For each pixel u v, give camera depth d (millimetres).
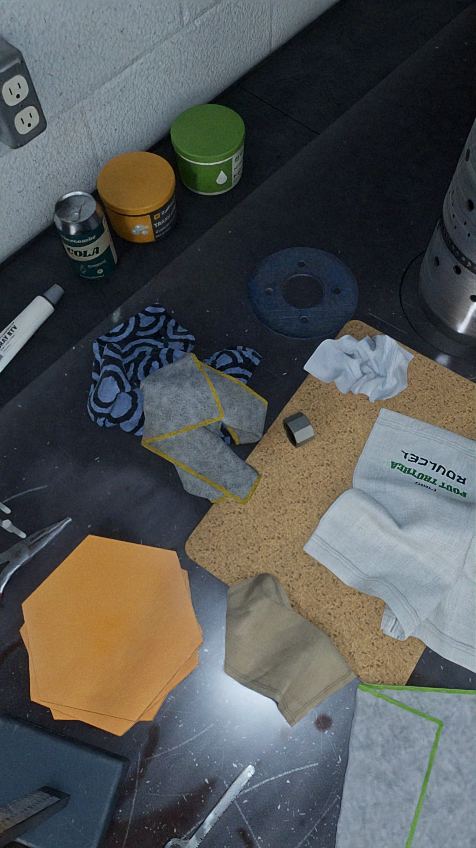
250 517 738
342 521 728
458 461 755
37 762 604
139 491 758
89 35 778
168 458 753
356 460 764
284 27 1063
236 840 608
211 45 955
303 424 745
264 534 729
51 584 661
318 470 760
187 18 884
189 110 917
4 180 818
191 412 740
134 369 778
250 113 1028
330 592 700
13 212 864
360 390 790
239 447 779
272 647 673
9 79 681
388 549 712
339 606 693
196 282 885
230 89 1045
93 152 908
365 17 1123
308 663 647
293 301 868
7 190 832
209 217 938
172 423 736
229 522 736
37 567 723
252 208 940
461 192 662
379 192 947
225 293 876
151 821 616
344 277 879
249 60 1047
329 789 624
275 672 644
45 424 798
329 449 771
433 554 679
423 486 739
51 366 834
